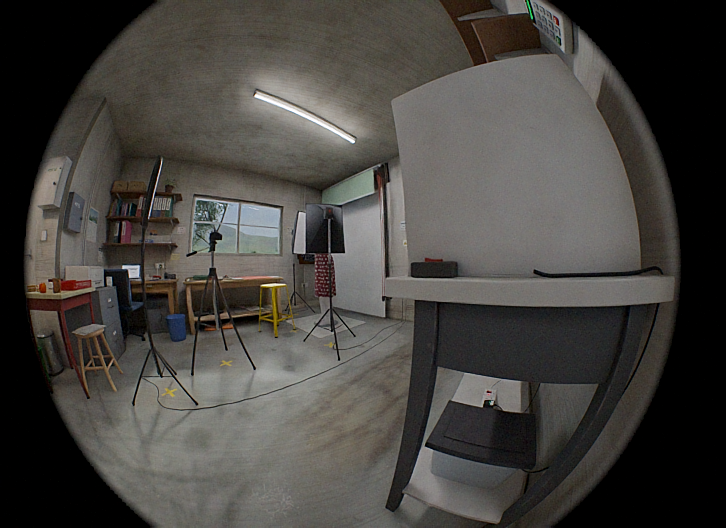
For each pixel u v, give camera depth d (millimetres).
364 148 2577
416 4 379
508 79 138
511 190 186
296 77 1178
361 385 1183
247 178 2941
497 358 199
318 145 2451
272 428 706
